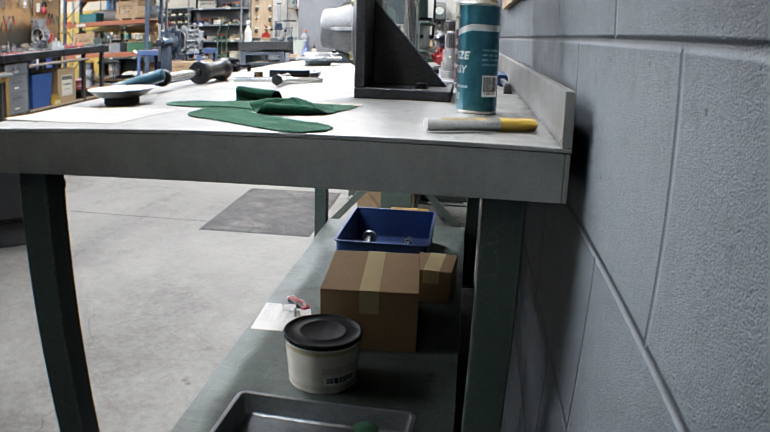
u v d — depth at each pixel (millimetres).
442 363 1595
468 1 893
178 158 734
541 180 689
